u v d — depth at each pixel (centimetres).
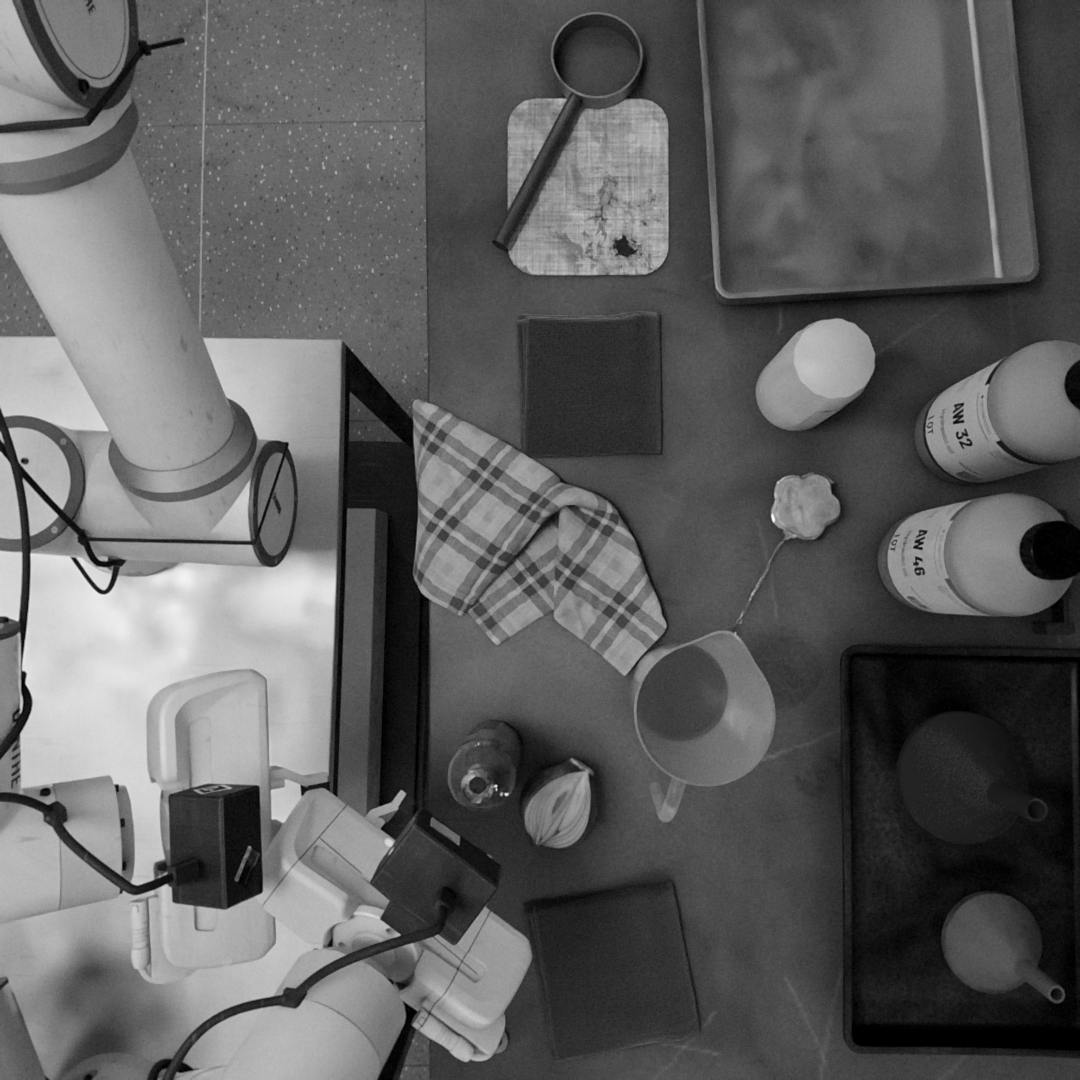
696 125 85.7
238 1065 46.4
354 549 143.5
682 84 86.0
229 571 92.6
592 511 81.6
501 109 85.8
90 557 73.6
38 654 92.0
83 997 89.2
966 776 74.8
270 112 175.6
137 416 63.1
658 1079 78.5
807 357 71.1
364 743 140.9
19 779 52.4
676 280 84.4
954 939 77.6
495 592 81.6
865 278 84.3
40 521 71.8
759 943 79.4
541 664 81.5
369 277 172.9
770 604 81.9
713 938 79.5
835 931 79.5
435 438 82.4
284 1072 45.6
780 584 82.0
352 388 106.0
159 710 57.6
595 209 84.8
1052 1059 78.5
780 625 81.7
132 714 91.5
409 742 150.9
